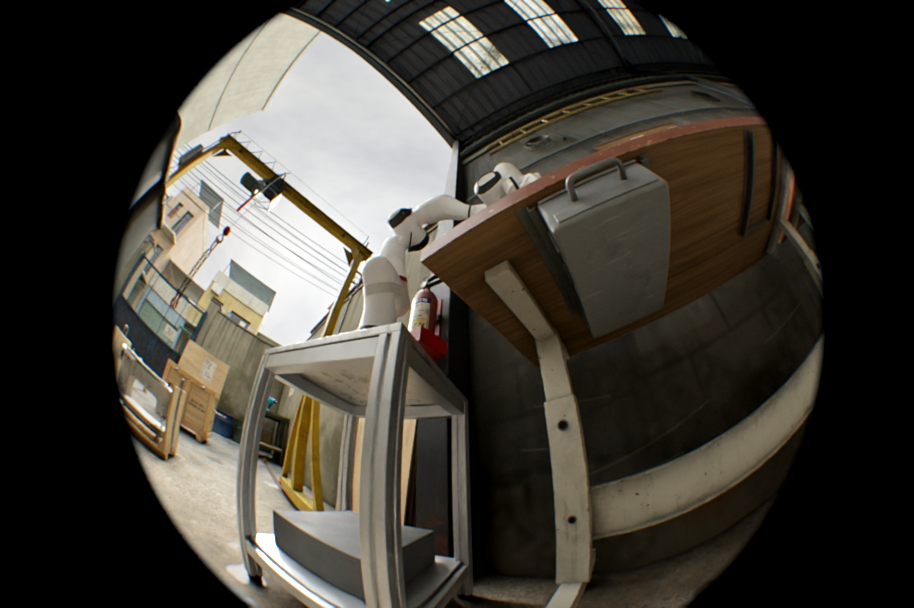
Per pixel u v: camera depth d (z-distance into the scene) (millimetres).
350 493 525
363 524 170
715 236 270
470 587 287
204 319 2257
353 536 263
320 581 127
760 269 271
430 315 888
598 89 1671
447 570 289
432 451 673
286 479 942
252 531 151
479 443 750
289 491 780
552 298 459
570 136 1490
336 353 340
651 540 238
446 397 483
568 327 549
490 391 839
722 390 316
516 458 643
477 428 788
